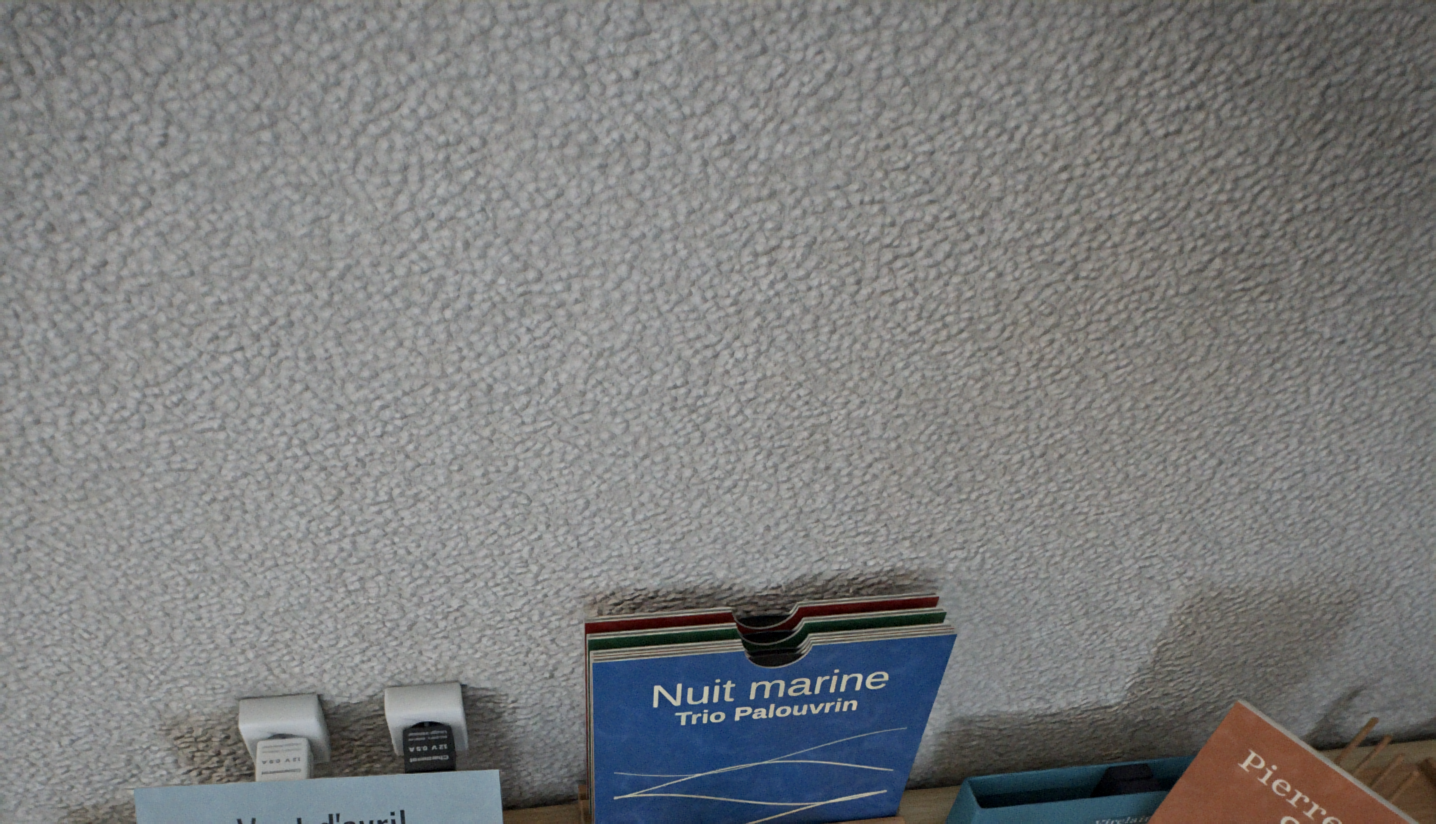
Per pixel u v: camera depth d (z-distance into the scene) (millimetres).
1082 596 1145
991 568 1091
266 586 975
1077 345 894
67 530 897
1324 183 811
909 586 1095
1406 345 942
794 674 1030
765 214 769
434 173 715
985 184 774
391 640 1052
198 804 1037
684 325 829
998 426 949
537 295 793
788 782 1161
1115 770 1239
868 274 817
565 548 990
